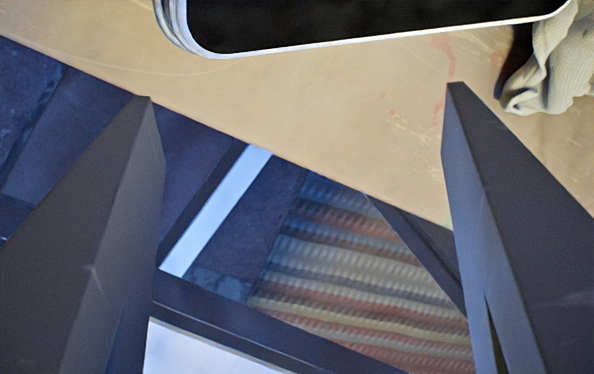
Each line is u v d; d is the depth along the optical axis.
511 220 0.078
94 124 1.356
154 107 1.377
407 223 1.005
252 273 1.556
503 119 0.428
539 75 0.392
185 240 1.314
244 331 0.467
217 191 1.299
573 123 0.443
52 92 1.318
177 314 0.432
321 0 0.219
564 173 0.454
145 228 0.093
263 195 1.500
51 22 0.341
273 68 0.379
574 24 0.399
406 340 1.728
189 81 0.369
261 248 1.541
